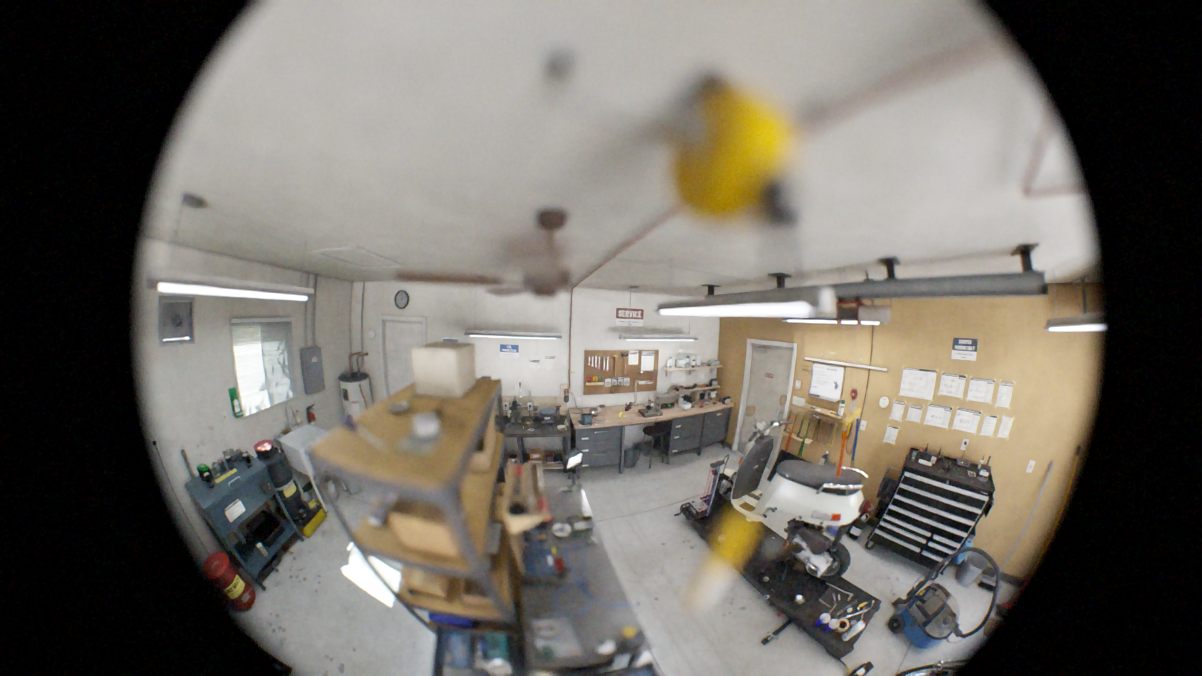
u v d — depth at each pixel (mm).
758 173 227
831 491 966
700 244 1311
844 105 185
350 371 2072
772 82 234
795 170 483
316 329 1484
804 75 186
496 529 1039
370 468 360
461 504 684
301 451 680
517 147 505
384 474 371
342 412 1854
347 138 226
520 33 173
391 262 1524
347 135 217
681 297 4066
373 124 240
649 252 1569
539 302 3334
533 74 274
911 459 812
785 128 202
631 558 1567
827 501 940
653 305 3897
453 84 243
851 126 240
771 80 231
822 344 2343
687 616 837
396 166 434
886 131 187
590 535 1182
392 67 132
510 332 2730
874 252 829
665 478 3005
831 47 100
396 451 494
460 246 1374
